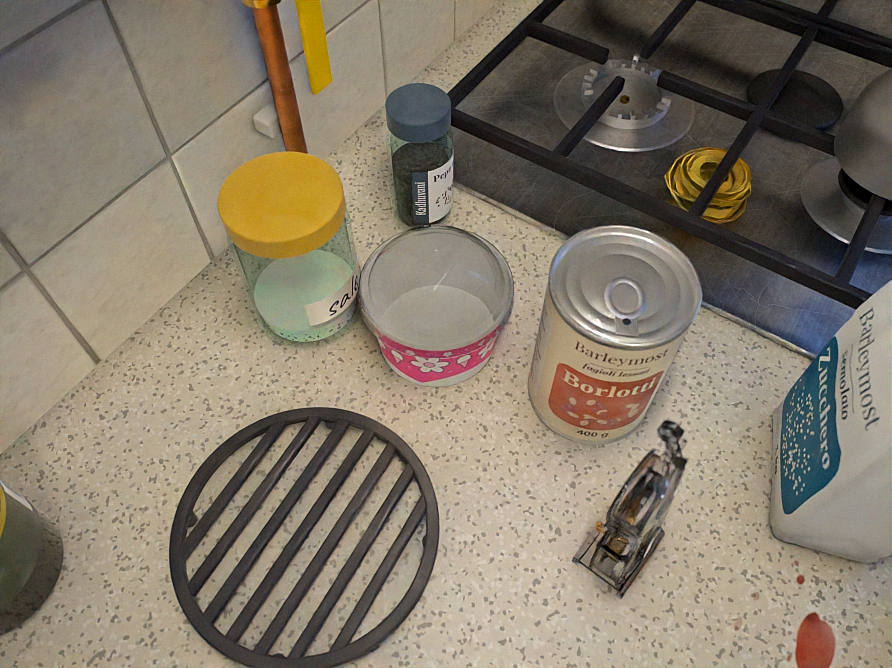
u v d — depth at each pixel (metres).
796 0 0.671
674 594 0.376
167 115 0.405
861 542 0.358
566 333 0.350
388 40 0.556
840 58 0.622
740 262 0.494
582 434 0.415
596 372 0.358
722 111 0.537
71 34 0.334
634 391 0.372
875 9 0.663
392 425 0.430
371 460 0.418
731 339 0.465
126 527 0.395
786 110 0.568
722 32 0.642
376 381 0.447
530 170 0.543
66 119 0.352
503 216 0.525
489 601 0.374
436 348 0.393
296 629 0.366
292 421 0.419
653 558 0.387
